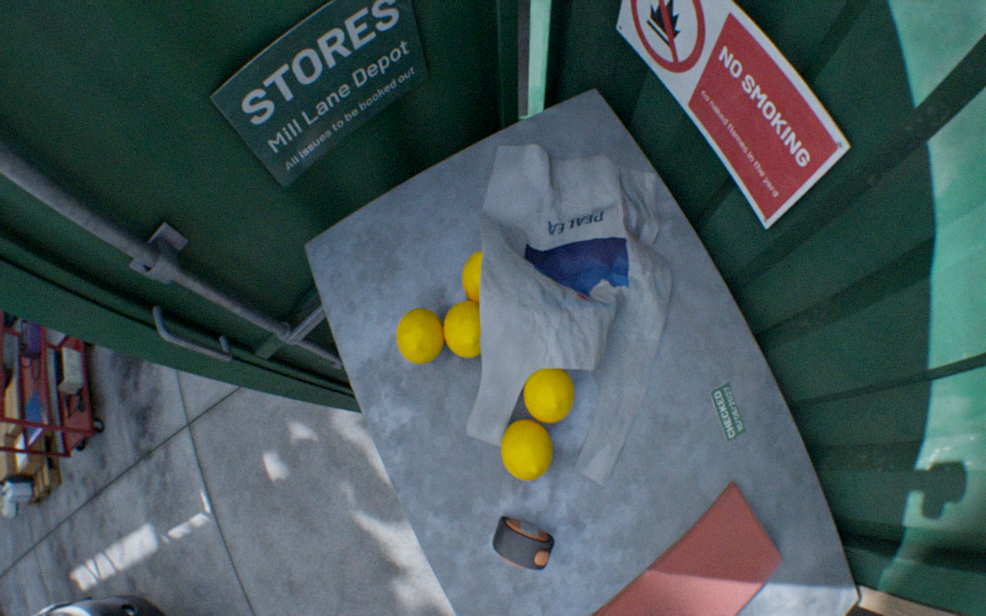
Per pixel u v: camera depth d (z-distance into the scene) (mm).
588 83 691
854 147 279
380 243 582
